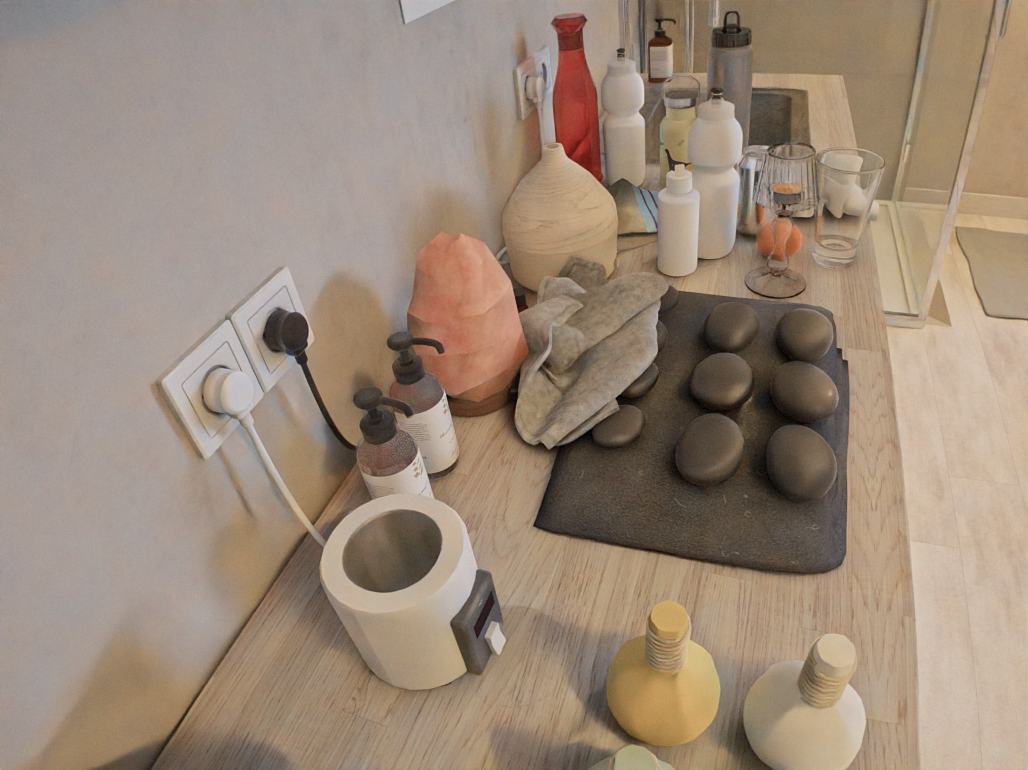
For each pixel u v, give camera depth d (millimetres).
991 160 2561
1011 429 1765
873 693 459
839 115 1366
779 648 499
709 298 870
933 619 1382
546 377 771
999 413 1819
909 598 512
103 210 410
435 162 831
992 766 1122
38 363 382
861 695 459
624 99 1073
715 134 834
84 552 428
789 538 564
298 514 608
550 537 616
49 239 377
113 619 455
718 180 876
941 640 1341
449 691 511
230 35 486
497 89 979
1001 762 1123
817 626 508
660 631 392
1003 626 1335
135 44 409
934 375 1983
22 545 383
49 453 396
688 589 553
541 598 566
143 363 460
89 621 435
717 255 947
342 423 714
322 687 525
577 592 566
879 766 418
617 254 1005
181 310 487
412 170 781
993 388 1900
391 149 731
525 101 1069
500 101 995
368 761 474
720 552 567
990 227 2626
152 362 467
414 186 790
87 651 435
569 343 759
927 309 2111
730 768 436
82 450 419
